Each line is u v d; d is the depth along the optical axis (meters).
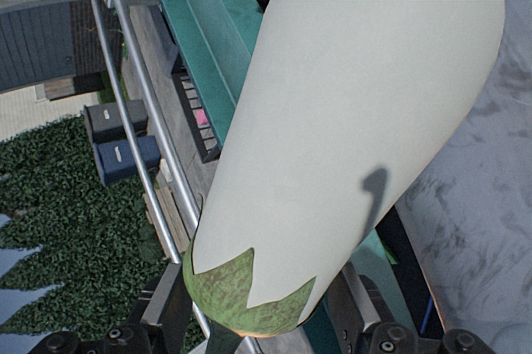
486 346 0.063
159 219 0.298
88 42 4.476
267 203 0.079
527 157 0.158
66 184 5.522
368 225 0.085
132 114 4.390
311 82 0.069
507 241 0.183
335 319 0.106
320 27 0.065
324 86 0.068
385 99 0.065
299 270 0.083
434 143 0.075
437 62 0.061
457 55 0.061
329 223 0.078
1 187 4.974
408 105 0.066
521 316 0.181
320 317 0.335
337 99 0.067
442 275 0.239
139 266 5.589
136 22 3.838
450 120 0.072
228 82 0.376
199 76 0.370
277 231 0.080
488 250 0.198
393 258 0.739
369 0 0.059
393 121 0.067
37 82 4.650
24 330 4.470
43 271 4.859
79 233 5.408
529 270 0.171
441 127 0.072
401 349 0.067
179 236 4.337
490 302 0.203
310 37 0.067
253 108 0.081
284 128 0.074
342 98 0.067
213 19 0.360
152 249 4.183
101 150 4.020
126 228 5.584
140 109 4.478
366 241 0.245
